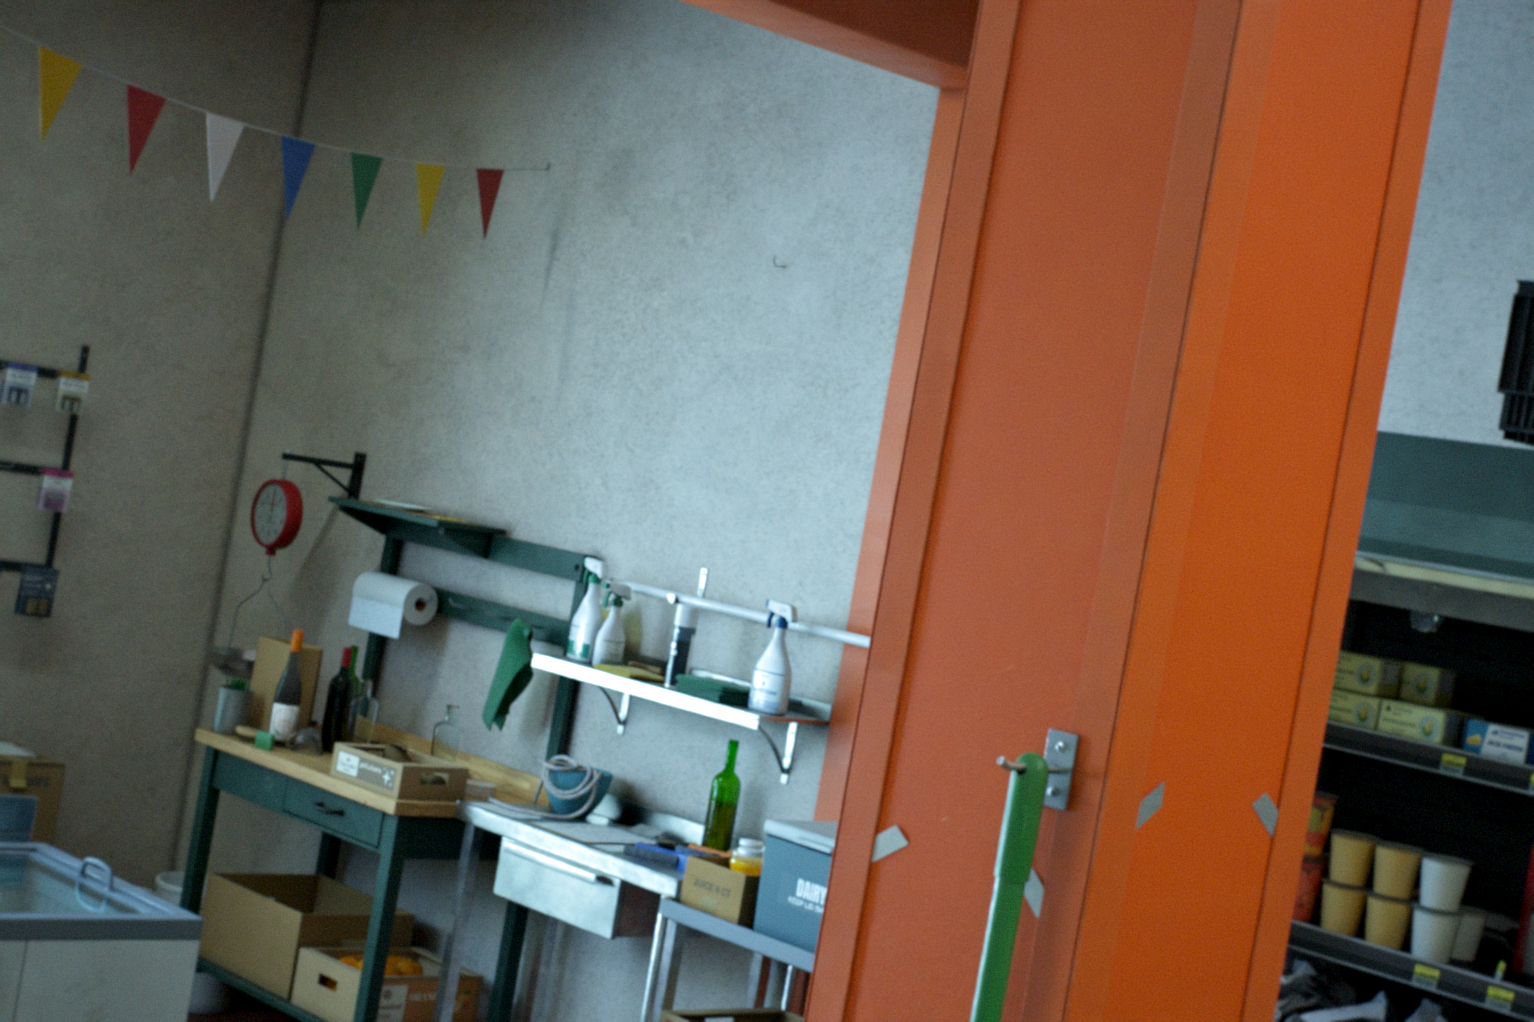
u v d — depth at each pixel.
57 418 7.790
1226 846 2.085
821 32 5.651
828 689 6.209
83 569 7.914
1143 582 1.963
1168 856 2.033
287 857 7.802
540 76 7.334
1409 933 4.224
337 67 8.112
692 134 6.818
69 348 7.787
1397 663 4.385
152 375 7.991
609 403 6.939
